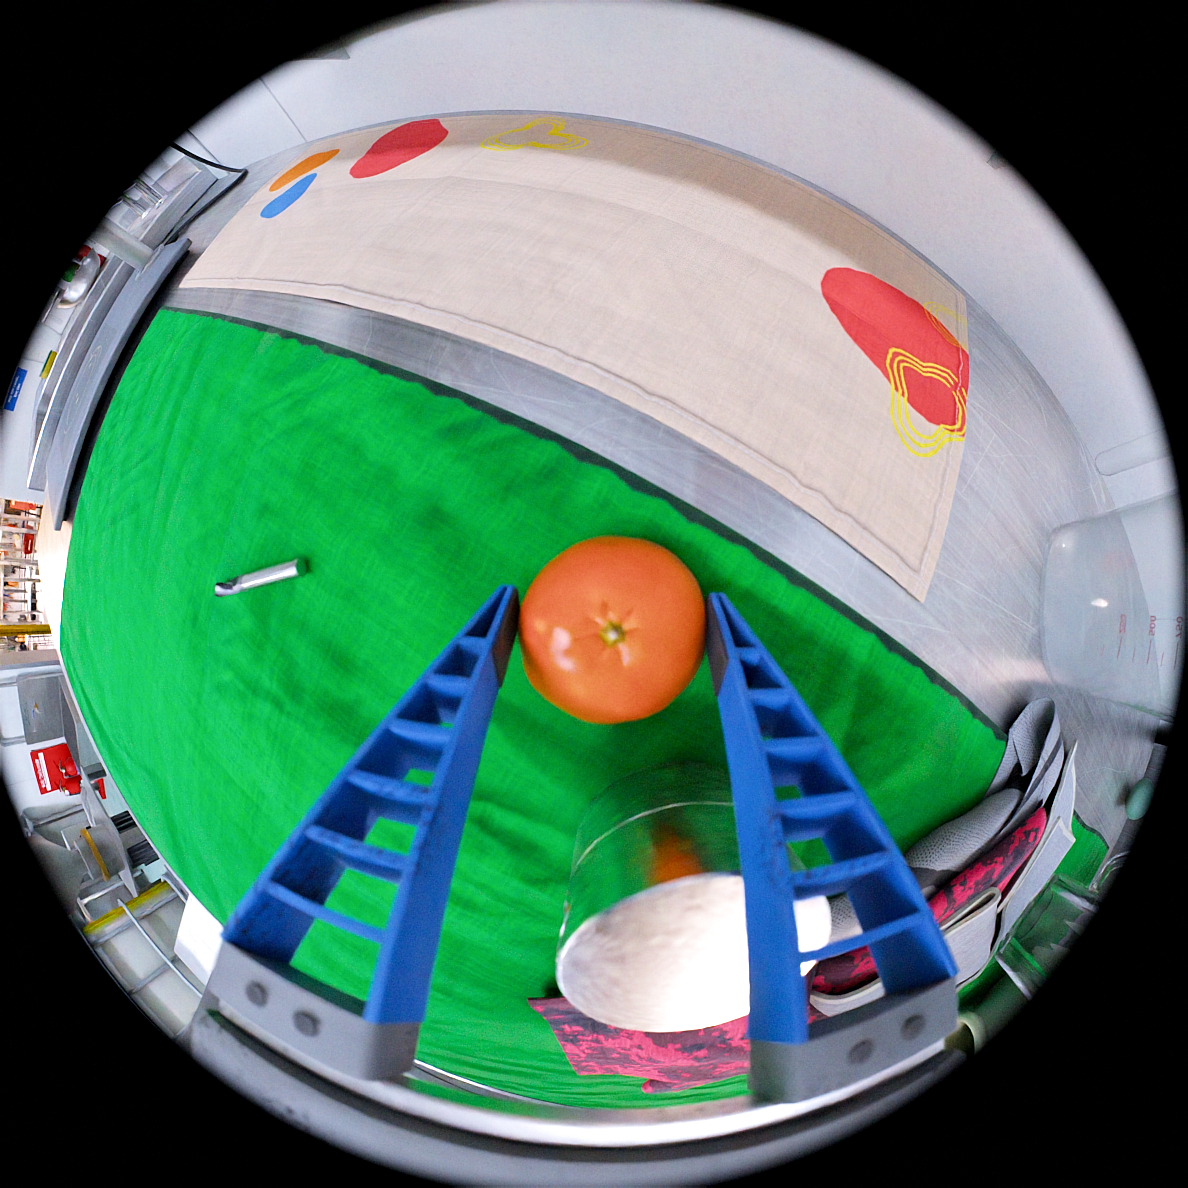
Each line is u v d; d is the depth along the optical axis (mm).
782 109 86
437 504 141
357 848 52
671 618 99
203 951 183
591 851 99
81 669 169
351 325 147
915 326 127
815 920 65
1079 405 102
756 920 51
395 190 146
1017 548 125
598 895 76
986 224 67
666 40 58
